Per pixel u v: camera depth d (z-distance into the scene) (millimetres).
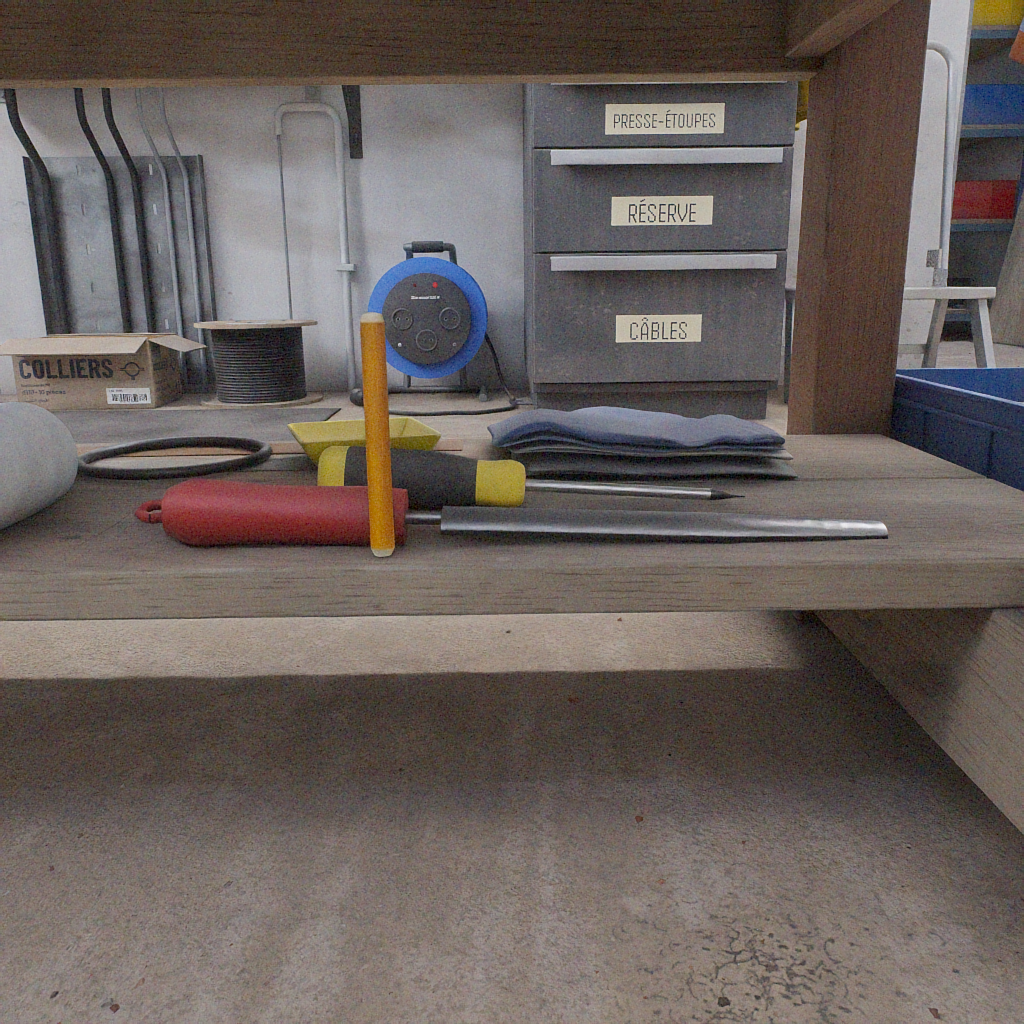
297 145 2083
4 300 2163
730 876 397
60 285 2130
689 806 450
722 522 385
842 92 597
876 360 641
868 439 625
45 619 360
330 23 614
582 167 1531
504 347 2201
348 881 396
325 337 2191
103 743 518
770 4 613
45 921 373
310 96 2053
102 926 370
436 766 490
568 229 1556
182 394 2179
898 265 625
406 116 2069
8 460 388
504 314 2182
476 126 2076
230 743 517
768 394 2055
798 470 526
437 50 619
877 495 464
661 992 333
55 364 1910
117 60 618
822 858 408
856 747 505
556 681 592
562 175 1534
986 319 1891
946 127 2005
